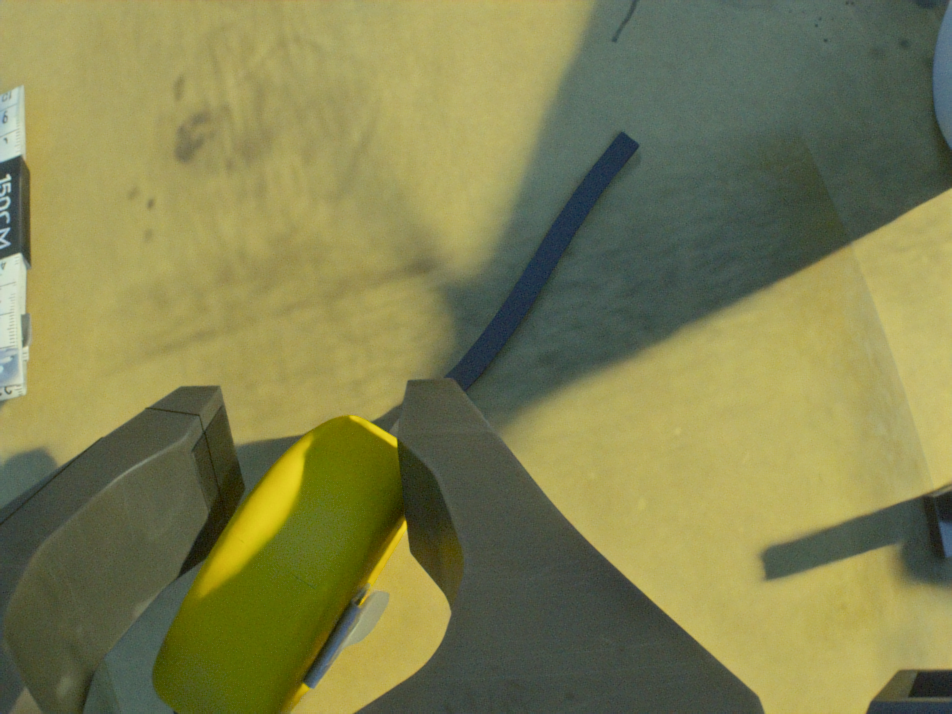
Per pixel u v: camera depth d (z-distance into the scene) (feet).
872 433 0.544
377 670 0.520
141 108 0.612
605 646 0.222
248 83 0.613
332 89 0.609
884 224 0.576
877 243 0.573
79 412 0.561
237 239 0.585
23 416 0.561
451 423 0.365
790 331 0.561
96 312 0.577
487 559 0.266
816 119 0.595
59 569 0.282
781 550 0.529
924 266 0.568
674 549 0.532
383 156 0.595
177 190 0.595
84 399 0.563
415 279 0.575
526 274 0.563
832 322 0.561
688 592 0.525
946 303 0.562
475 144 0.595
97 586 0.308
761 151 0.590
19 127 0.565
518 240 0.579
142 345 0.570
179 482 0.359
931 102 0.599
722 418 0.549
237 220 0.588
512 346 0.563
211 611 0.346
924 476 0.535
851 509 0.533
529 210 0.583
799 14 0.617
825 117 0.596
